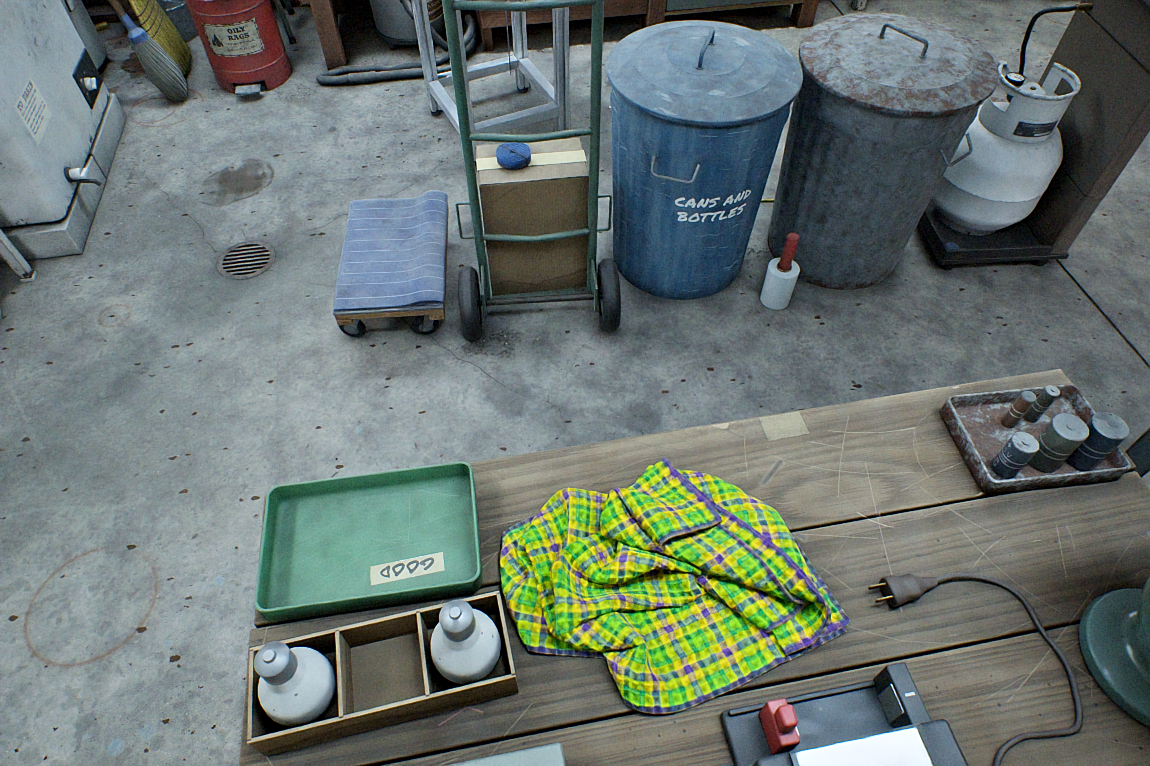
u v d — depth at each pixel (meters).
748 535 0.693
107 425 1.889
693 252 2.015
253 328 2.097
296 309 2.143
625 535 0.695
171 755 1.413
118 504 1.748
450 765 0.570
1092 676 0.648
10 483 1.784
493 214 1.942
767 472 0.777
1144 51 1.809
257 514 1.731
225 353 2.039
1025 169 2.011
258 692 0.591
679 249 2.008
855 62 1.791
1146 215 2.400
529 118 2.529
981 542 0.728
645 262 2.100
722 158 1.767
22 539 1.692
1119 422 0.739
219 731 1.439
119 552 1.672
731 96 1.704
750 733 0.609
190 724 1.447
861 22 1.923
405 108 2.792
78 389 1.962
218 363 2.017
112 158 2.584
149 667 1.515
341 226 2.370
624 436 1.867
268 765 0.605
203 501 1.753
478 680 0.619
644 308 2.143
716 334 2.080
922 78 1.744
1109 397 1.941
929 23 1.937
